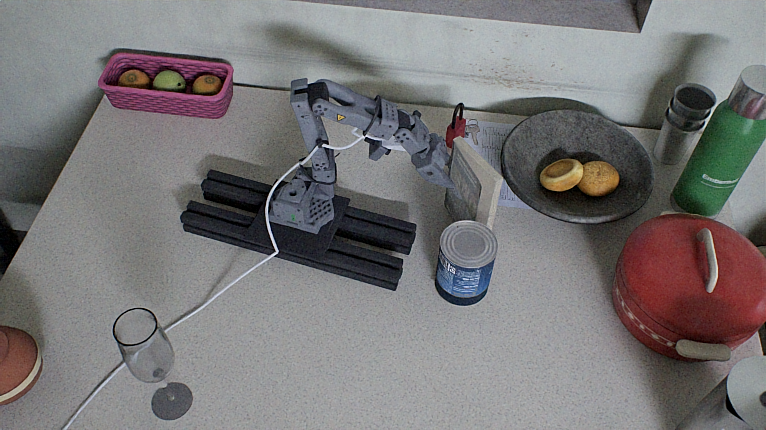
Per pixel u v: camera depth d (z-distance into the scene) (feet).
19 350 3.264
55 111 5.341
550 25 4.185
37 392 3.426
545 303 3.777
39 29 4.741
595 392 3.471
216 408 3.388
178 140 4.468
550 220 4.123
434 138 3.714
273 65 4.705
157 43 4.694
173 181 4.259
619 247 4.012
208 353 3.565
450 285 3.637
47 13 4.627
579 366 3.555
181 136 4.490
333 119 3.376
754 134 3.579
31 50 4.896
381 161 4.387
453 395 3.448
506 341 3.633
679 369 3.555
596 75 4.419
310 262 3.853
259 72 4.769
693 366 3.567
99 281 3.816
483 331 3.667
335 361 3.548
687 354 3.326
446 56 4.459
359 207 4.159
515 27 4.228
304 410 3.389
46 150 5.712
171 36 4.633
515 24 4.212
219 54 4.695
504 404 3.424
